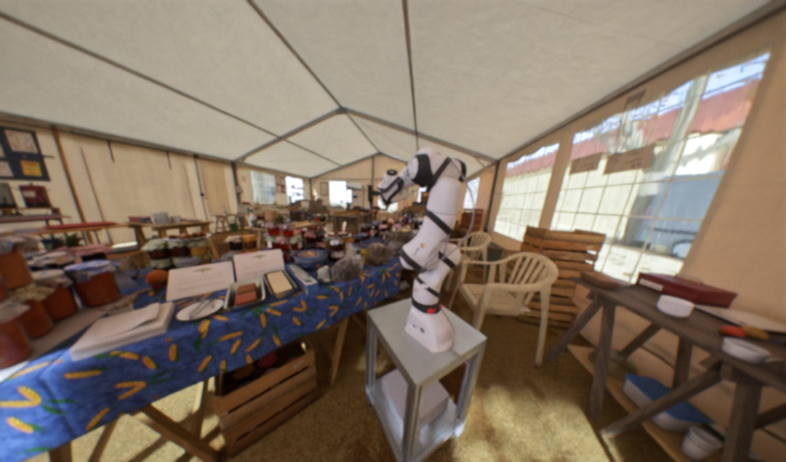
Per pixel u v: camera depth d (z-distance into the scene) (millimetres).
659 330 1044
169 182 3903
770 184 702
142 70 2223
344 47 2152
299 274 790
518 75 1632
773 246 685
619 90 1362
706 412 813
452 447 788
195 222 2342
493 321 1718
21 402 306
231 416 663
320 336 1199
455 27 1426
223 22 1998
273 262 902
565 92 1613
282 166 6692
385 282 1039
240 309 594
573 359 1297
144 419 500
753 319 634
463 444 800
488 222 4100
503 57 1518
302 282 737
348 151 7001
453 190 509
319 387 1024
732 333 544
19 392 303
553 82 1564
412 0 1357
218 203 4976
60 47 1685
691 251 941
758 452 644
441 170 536
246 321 580
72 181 2654
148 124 3060
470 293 1449
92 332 417
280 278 786
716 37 843
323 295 766
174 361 473
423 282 658
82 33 1657
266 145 4850
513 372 1180
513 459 750
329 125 4870
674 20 885
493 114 2352
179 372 486
